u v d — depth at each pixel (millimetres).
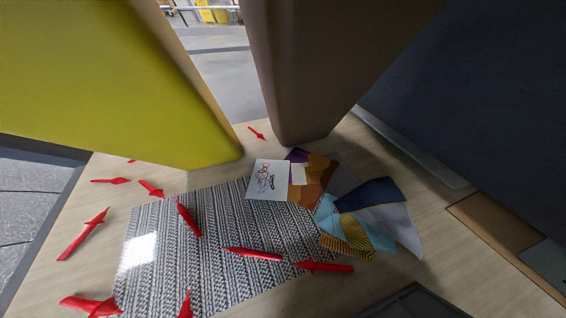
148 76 143
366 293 276
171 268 295
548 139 198
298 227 348
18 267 308
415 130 353
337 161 479
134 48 120
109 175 440
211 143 318
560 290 278
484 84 228
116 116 177
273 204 385
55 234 335
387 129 579
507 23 190
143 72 138
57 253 312
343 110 361
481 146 260
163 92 165
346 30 159
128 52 120
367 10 146
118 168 457
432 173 450
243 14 209
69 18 94
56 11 90
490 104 231
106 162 472
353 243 308
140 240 327
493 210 379
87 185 418
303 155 499
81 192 403
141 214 364
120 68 129
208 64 1452
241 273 291
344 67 214
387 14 156
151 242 325
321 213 368
